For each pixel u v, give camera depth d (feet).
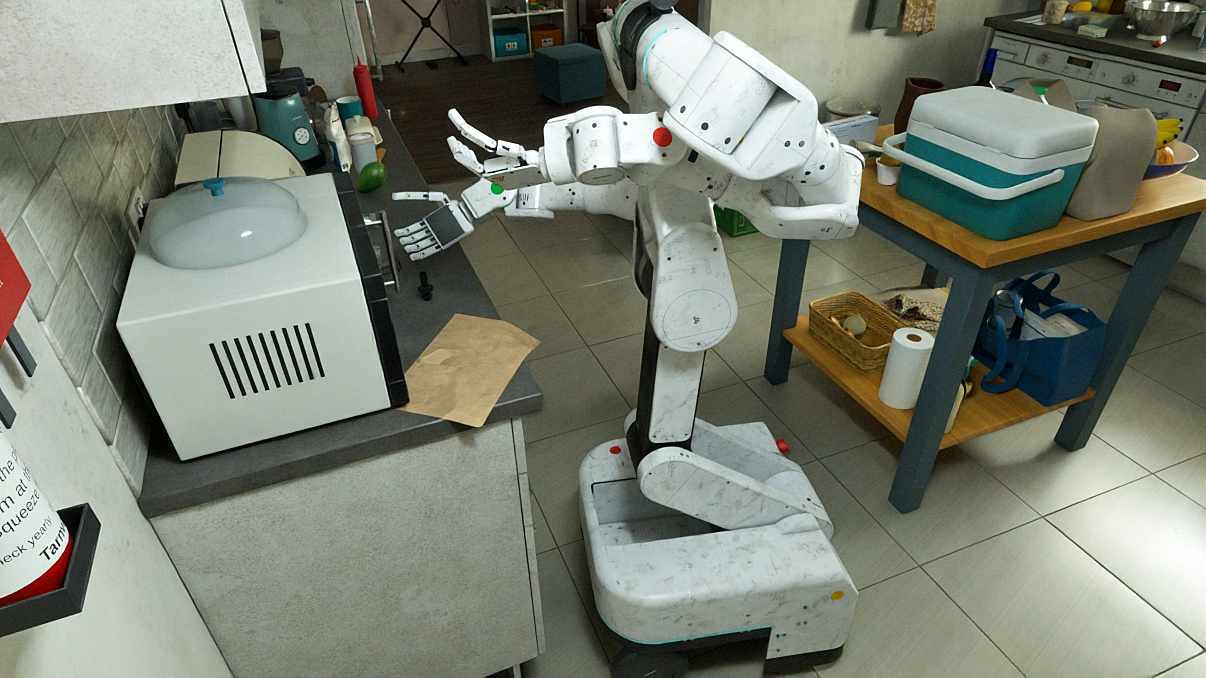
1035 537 6.805
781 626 5.268
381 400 3.837
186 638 3.677
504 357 4.305
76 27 2.450
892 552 6.695
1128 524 6.907
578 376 9.029
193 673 3.658
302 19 8.404
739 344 9.512
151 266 3.562
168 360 3.292
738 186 3.535
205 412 3.493
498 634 5.072
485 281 11.085
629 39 3.587
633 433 5.262
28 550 1.834
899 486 6.987
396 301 4.887
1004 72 11.870
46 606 1.859
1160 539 6.757
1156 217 5.837
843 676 5.723
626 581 5.036
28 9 2.382
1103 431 7.967
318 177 4.487
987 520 6.979
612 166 3.395
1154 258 6.463
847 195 3.465
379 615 4.510
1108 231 5.694
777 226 3.644
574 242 12.099
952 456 7.702
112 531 3.095
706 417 8.321
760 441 6.171
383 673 4.816
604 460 6.030
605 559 5.195
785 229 3.649
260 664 4.338
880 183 6.406
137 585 3.221
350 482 3.881
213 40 2.610
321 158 7.006
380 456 3.866
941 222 5.729
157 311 3.208
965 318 5.761
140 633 3.129
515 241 12.188
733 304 4.203
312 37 8.536
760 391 8.687
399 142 7.559
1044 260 5.831
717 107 2.991
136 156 4.986
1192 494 7.197
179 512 3.579
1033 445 7.814
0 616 1.824
